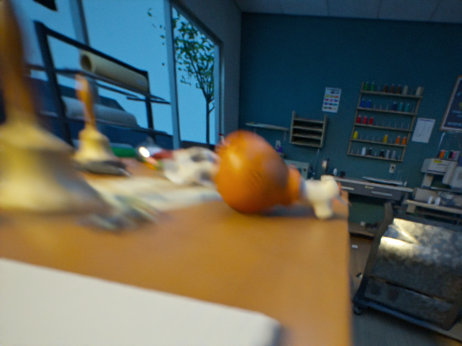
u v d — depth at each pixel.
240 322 0.093
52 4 1.294
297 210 0.338
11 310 0.083
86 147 0.507
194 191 0.362
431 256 1.495
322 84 3.314
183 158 0.435
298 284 0.143
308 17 3.068
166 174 0.421
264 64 3.371
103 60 1.315
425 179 3.287
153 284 0.123
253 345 0.083
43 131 0.207
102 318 0.085
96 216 0.206
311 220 0.295
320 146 3.393
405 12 2.736
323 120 3.481
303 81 3.349
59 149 0.210
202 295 0.120
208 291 0.124
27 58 0.185
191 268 0.144
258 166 0.237
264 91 3.501
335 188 0.288
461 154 2.964
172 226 0.208
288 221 0.276
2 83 1.029
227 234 0.208
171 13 2.178
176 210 0.256
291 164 3.466
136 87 1.539
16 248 0.138
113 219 0.177
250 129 3.747
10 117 1.079
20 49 0.180
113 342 0.076
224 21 2.879
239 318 0.095
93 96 0.487
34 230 0.164
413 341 1.657
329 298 0.133
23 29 0.179
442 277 1.503
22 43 0.180
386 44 3.006
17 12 0.175
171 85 2.398
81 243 0.155
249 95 3.565
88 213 0.210
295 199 0.277
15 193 0.197
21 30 0.178
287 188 0.267
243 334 0.087
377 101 3.254
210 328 0.088
